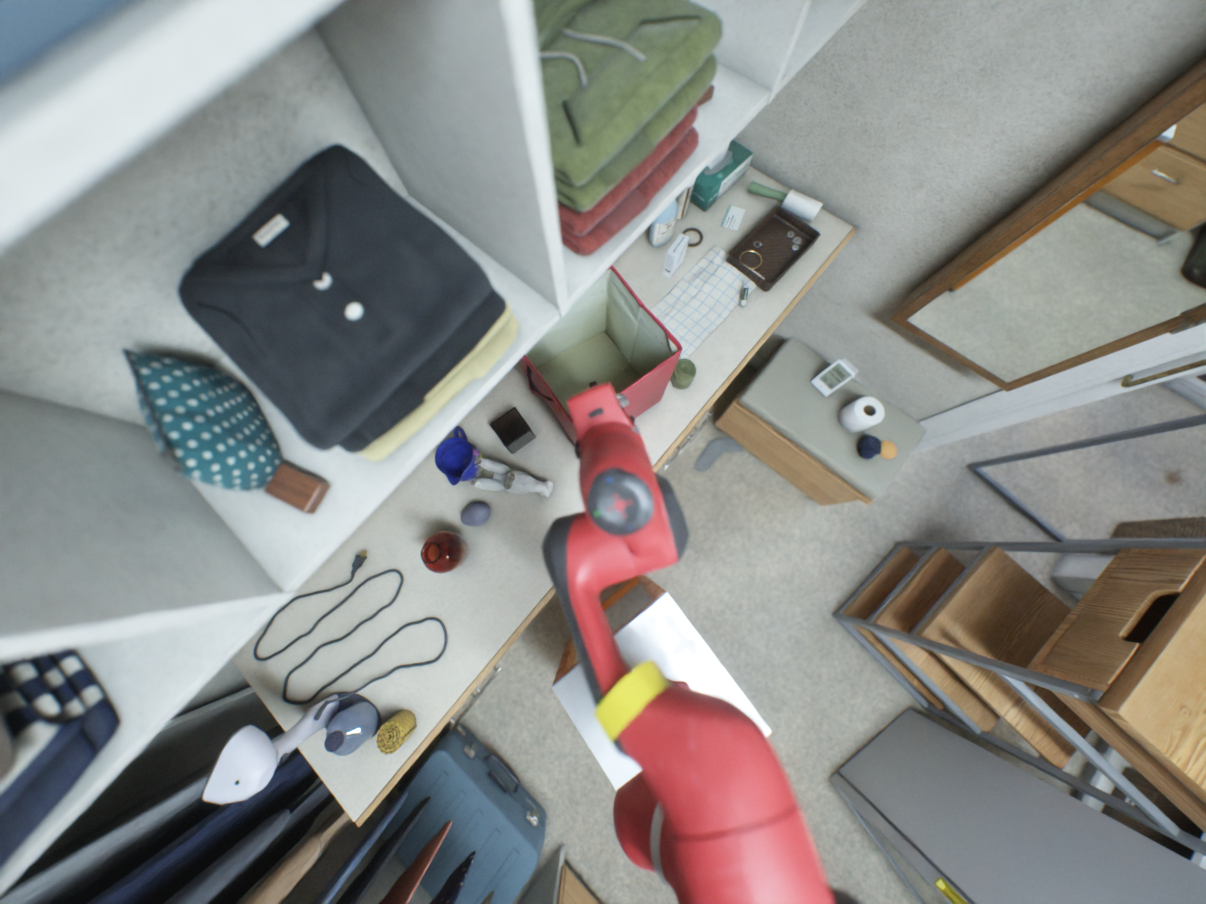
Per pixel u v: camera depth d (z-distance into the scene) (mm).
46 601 265
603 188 448
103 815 965
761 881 256
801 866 265
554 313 513
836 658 1663
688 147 540
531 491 928
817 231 1113
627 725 342
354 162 428
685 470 1897
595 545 438
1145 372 991
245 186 427
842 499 1578
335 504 462
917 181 981
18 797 389
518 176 343
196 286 407
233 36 154
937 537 1764
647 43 423
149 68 143
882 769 1438
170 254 415
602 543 436
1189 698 751
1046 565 1714
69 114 136
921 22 783
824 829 1517
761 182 1208
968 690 1393
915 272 1145
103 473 389
